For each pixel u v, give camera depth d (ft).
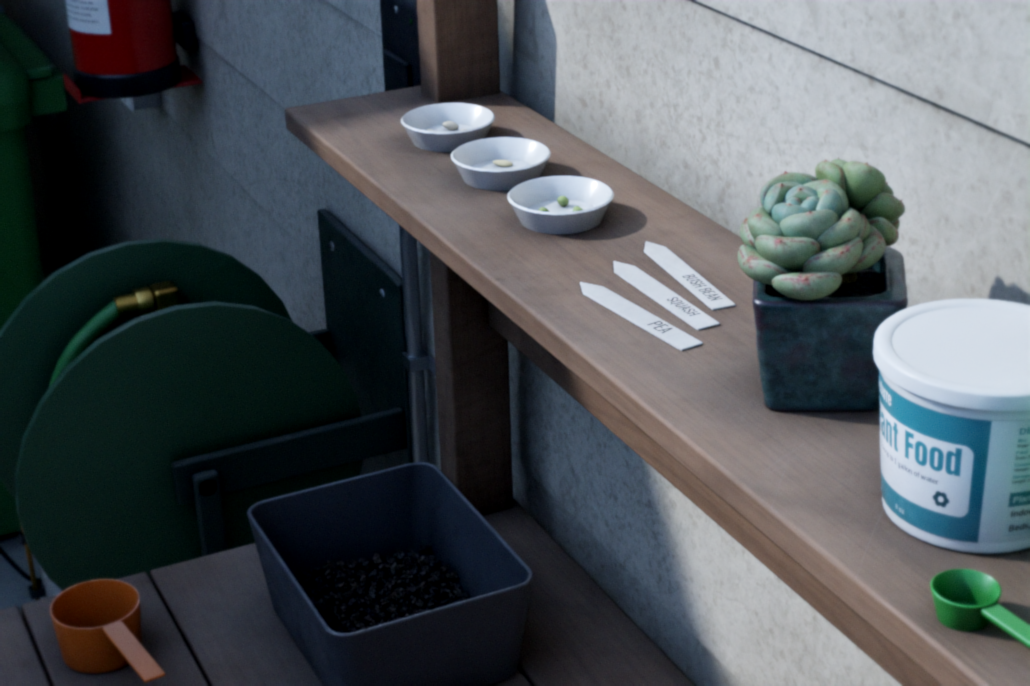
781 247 3.095
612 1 4.528
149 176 9.847
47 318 6.574
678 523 4.806
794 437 3.197
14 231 10.073
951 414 2.719
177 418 6.223
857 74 3.638
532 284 3.846
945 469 2.770
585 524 5.356
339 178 6.845
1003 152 3.273
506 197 4.325
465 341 5.352
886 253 3.346
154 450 6.232
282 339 6.286
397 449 6.602
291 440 6.386
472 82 5.024
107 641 4.873
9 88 9.658
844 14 3.607
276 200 7.656
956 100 3.336
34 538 6.158
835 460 3.117
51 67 10.015
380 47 6.137
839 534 2.897
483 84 5.042
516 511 5.656
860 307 3.152
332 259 6.961
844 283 3.305
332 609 5.026
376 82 6.234
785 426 3.235
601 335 3.604
